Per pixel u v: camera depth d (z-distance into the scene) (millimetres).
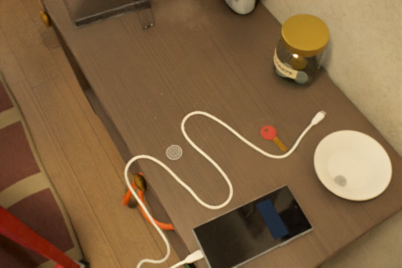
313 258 579
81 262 1292
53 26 1176
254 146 653
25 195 1455
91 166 1512
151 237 1395
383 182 607
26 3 1871
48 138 1563
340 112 685
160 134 667
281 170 639
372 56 621
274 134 663
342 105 691
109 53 740
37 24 1815
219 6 791
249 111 686
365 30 608
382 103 651
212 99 697
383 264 897
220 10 786
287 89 706
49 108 1623
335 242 589
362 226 599
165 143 660
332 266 1161
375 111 675
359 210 610
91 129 1580
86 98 1536
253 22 773
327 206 613
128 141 661
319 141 661
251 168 640
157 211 1260
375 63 622
